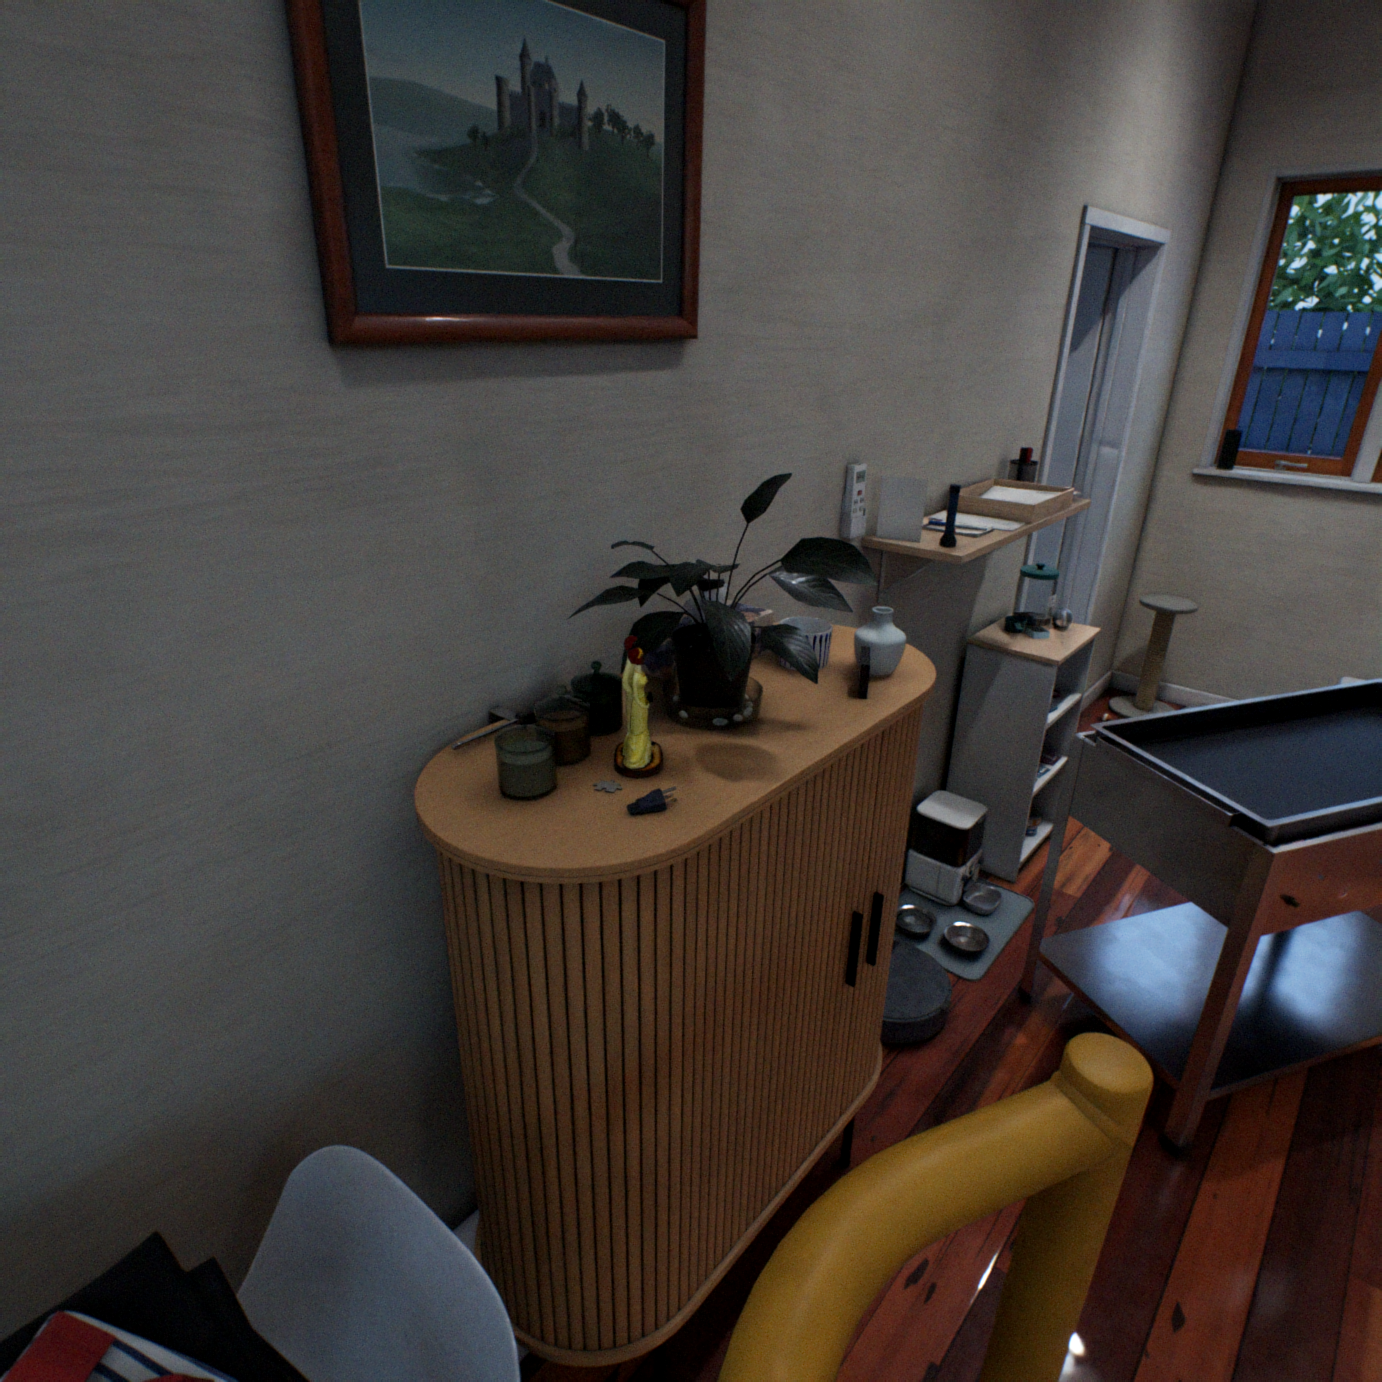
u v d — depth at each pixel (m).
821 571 1.142
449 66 1.024
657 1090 1.172
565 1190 1.202
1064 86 2.305
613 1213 1.228
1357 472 3.639
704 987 1.176
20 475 0.832
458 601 1.258
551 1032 1.101
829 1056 1.608
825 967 1.477
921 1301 1.674
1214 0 3.010
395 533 1.152
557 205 1.189
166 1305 0.814
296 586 1.068
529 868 0.981
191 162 0.870
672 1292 1.362
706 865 1.097
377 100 0.973
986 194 2.137
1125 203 2.875
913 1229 0.733
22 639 0.868
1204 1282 1.714
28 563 0.855
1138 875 2.971
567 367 1.296
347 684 1.157
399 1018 1.385
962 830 2.791
